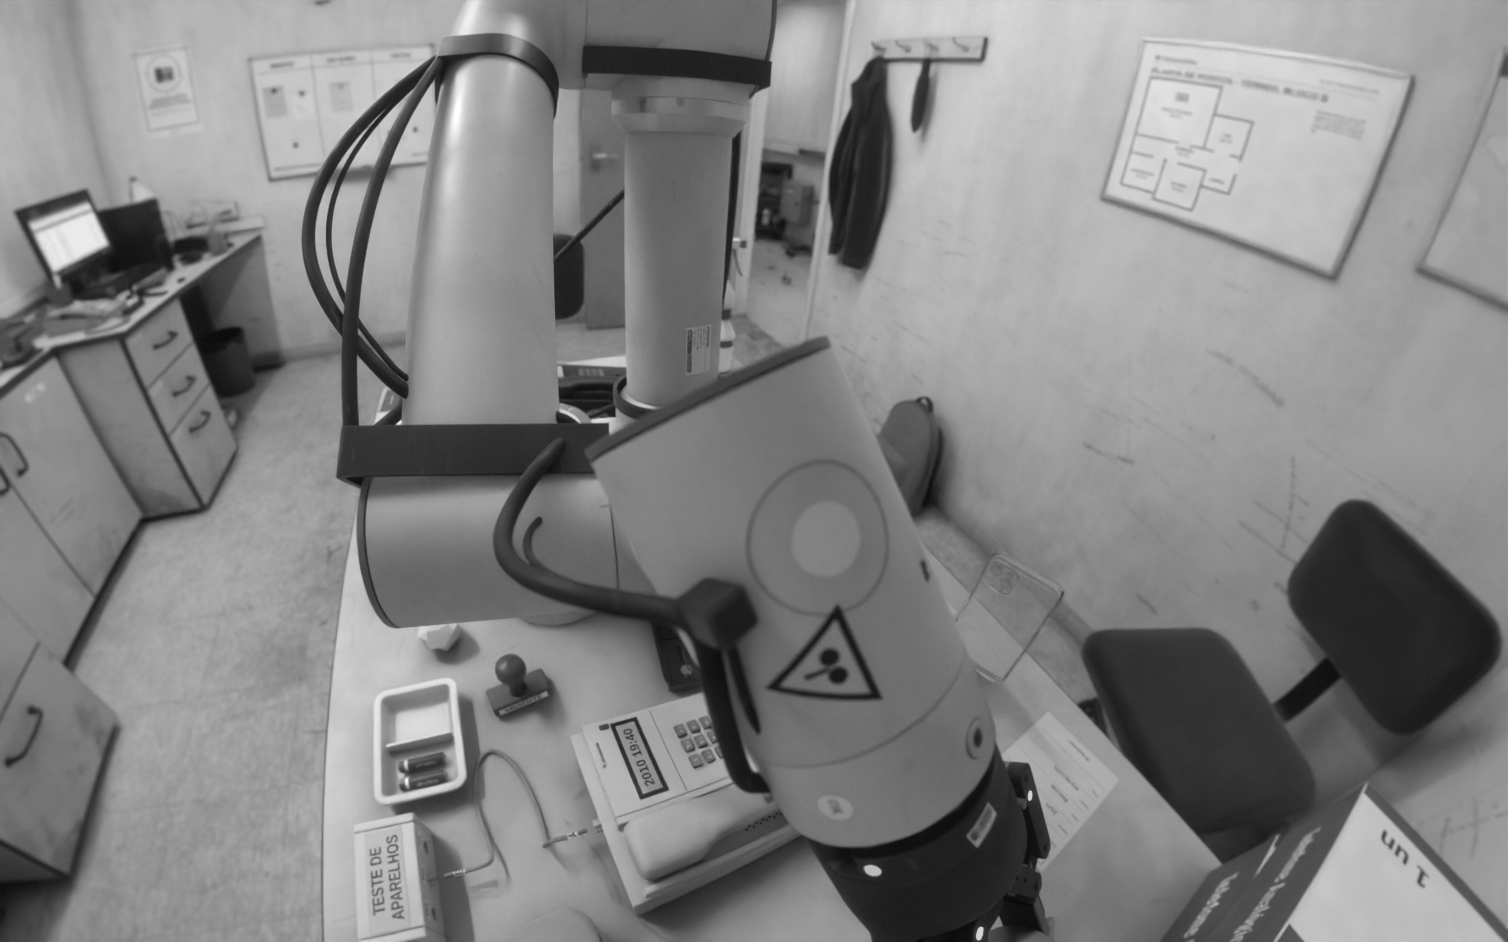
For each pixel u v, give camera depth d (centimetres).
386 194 238.9
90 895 57.0
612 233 287.6
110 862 63.7
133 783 78.4
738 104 38.4
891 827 12.6
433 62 26.2
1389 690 57.1
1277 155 78.4
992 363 164.8
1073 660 140.3
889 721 12.5
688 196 40.6
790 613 12.3
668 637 56.0
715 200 42.0
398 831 32.2
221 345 205.2
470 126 25.2
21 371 89.9
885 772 12.5
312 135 206.4
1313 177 73.3
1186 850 36.5
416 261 23.8
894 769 12.5
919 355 195.5
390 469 19.1
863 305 220.3
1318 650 83.8
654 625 55.8
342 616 52.7
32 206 110.0
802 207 516.7
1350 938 16.1
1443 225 54.4
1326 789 79.1
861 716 12.4
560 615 55.7
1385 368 68.8
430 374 21.2
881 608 12.6
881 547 12.9
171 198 187.4
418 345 21.9
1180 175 98.6
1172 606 117.9
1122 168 111.1
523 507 20.2
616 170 269.0
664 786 38.4
